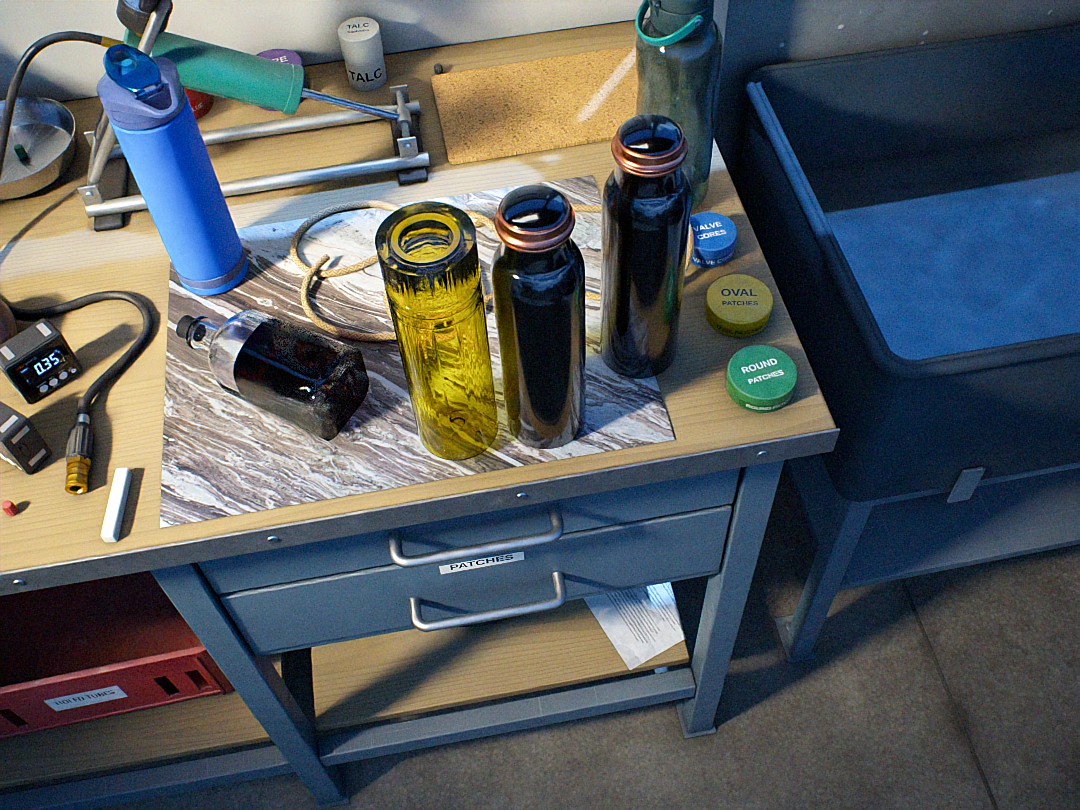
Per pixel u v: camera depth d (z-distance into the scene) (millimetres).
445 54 1299
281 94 1093
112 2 1181
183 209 977
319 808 1643
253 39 1251
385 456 951
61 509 930
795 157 1318
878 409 1188
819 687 1737
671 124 807
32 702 1425
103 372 1020
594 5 1300
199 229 1001
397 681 1541
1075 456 1350
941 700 1717
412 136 1198
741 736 1694
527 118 1215
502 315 823
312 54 1282
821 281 1275
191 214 984
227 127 1231
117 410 993
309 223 1122
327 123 1206
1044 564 1854
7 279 1098
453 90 1250
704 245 1058
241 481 940
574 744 1695
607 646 1563
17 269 1106
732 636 1403
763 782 1650
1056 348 1127
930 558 1608
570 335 836
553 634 1577
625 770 1668
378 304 1058
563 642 1569
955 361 1119
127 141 914
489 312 1047
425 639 1578
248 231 1126
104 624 1602
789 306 1410
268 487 935
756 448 952
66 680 1379
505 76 1262
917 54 1435
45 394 1003
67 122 1205
